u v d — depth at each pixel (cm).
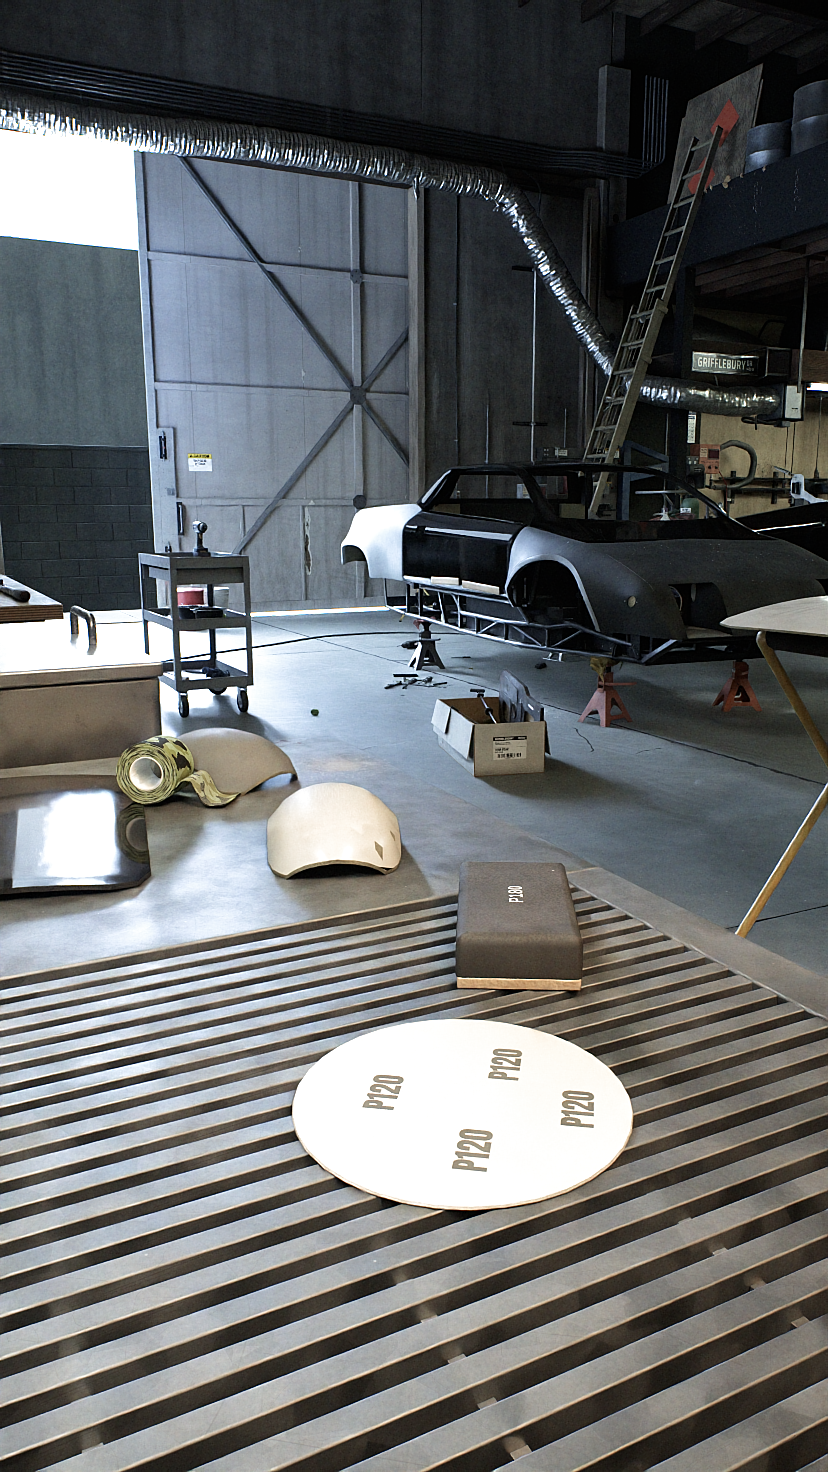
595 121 1195.8
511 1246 37.7
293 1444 29.8
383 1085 48.0
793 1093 47.7
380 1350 33.1
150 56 977.4
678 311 1124.1
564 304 1168.6
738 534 580.0
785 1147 43.6
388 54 1076.3
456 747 467.1
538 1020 54.9
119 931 66.1
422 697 644.7
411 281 1142.5
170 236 1039.1
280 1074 49.3
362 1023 54.5
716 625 496.0
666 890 316.0
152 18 972.3
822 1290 35.6
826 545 729.7
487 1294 36.4
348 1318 34.4
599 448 1116.1
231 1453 29.5
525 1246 37.7
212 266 1062.3
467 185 1097.9
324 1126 44.8
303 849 74.9
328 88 1055.5
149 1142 44.1
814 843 360.1
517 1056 50.5
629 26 1193.1
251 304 1086.6
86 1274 36.4
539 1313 35.1
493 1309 34.8
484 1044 51.7
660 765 470.9
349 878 75.5
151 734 121.5
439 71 1103.6
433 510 727.0
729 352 1155.3
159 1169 42.4
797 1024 54.0
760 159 1019.2
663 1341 33.4
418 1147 43.3
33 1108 47.4
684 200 1086.4
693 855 348.0
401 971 60.3
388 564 753.9
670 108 1236.7
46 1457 30.0
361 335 1145.7
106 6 953.6
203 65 999.4
